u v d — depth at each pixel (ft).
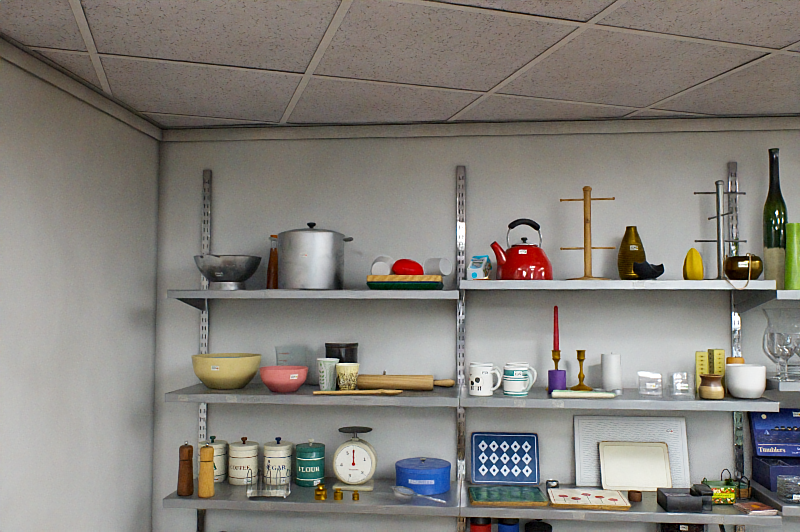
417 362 8.827
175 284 9.166
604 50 6.393
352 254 8.975
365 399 7.672
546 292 8.728
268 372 7.888
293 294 7.807
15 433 6.335
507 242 8.117
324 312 8.968
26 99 6.501
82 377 7.425
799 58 6.611
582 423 8.568
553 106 8.212
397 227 8.941
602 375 8.236
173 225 9.211
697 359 8.003
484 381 7.673
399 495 7.647
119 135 8.216
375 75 7.125
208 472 7.879
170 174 9.252
